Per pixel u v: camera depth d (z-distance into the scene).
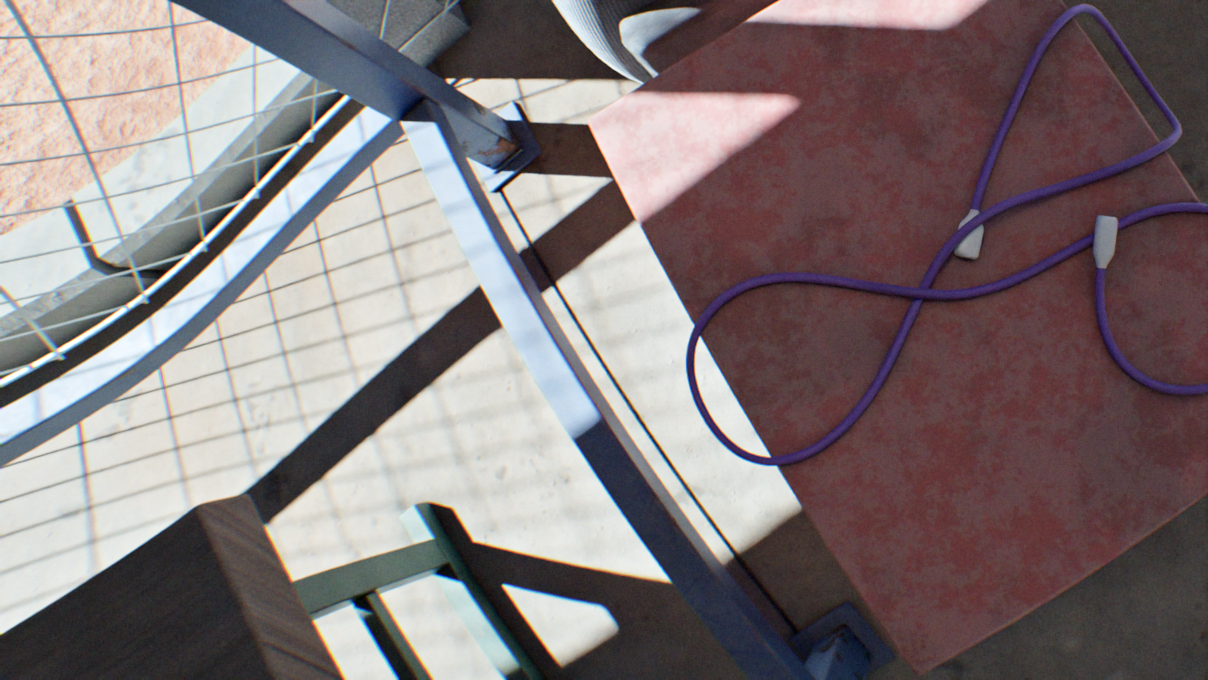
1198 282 0.511
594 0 0.598
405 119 0.627
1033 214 0.520
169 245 0.765
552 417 0.767
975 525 0.479
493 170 0.810
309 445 0.749
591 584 0.730
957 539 0.477
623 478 0.569
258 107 0.760
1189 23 0.857
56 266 0.713
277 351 0.771
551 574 0.731
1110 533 0.478
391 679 0.693
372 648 0.700
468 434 0.760
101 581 0.322
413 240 0.803
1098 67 0.541
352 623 0.705
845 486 0.484
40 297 0.706
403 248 0.801
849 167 0.526
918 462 0.488
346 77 0.536
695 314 0.506
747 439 0.766
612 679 0.707
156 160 0.745
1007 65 0.541
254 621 0.319
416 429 0.759
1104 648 0.722
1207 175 0.822
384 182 0.817
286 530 0.726
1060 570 0.473
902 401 0.495
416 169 0.820
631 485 0.568
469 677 0.699
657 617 0.725
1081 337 0.504
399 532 0.733
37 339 0.736
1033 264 0.513
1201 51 0.850
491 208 0.637
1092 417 0.494
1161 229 0.518
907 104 0.535
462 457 0.755
